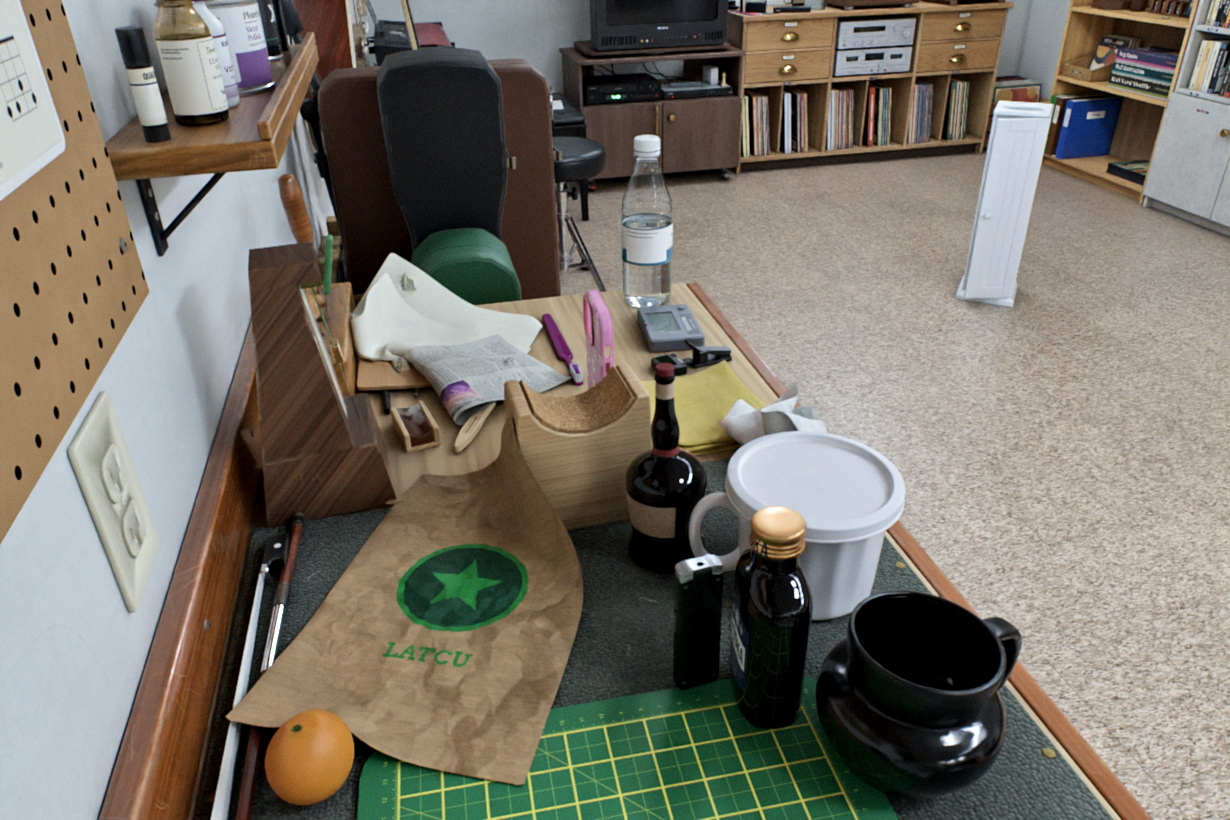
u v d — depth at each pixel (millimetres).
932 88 4920
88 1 592
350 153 1492
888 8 4618
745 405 870
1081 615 1859
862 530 584
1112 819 500
